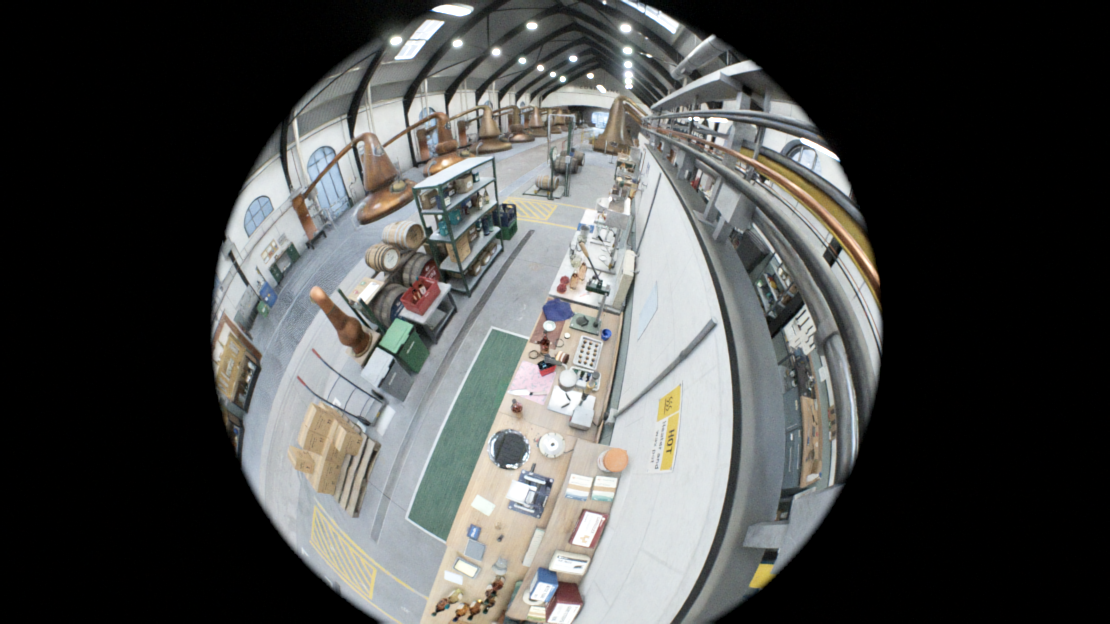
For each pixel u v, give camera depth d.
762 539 0.082
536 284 3.353
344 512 1.185
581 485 0.701
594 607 0.248
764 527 0.097
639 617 0.111
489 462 1.246
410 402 2.245
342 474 1.419
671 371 0.647
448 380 2.445
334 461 1.378
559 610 0.270
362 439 1.745
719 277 0.447
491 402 2.324
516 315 3.011
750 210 0.381
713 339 0.437
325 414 1.425
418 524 1.415
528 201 5.135
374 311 2.260
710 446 0.315
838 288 0.079
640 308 1.352
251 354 1.664
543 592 0.346
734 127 0.302
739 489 0.179
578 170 6.835
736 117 0.239
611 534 0.516
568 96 17.934
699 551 0.163
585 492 0.684
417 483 1.710
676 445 0.444
